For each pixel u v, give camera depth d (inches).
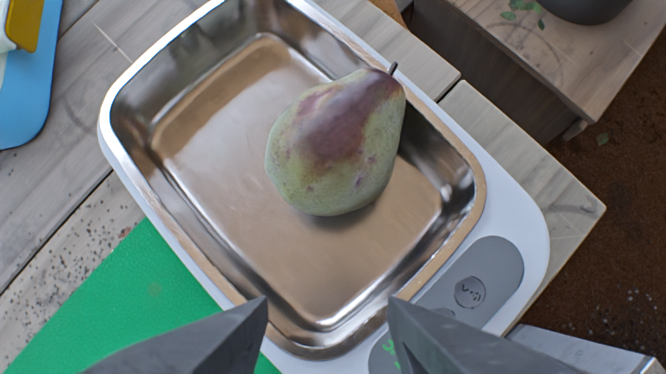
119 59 13.65
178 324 11.45
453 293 7.91
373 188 8.56
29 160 13.14
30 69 12.32
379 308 8.04
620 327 28.86
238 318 4.41
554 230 11.34
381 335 7.95
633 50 19.69
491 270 7.98
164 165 10.83
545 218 11.43
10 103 11.46
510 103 30.52
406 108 9.31
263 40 11.67
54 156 13.08
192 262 8.60
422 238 10.10
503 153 11.93
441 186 10.30
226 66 11.55
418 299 7.92
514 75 27.53
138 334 11.46
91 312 11.70
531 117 29.69
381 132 8.22
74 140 13.13
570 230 11.29
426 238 10.04
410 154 10.58
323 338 8.65
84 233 12.42
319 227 10.35
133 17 13.99
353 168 8.03
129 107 10.02
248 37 11.51
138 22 13.92
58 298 12.03
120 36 13.86
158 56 9.76
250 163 10.84
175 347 3.45
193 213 10.24
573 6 18.93
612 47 19.81
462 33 28.48
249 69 11.52
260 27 11.37
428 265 8.18
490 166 8.82
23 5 11.22
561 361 18.54
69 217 12.78
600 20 19.54
